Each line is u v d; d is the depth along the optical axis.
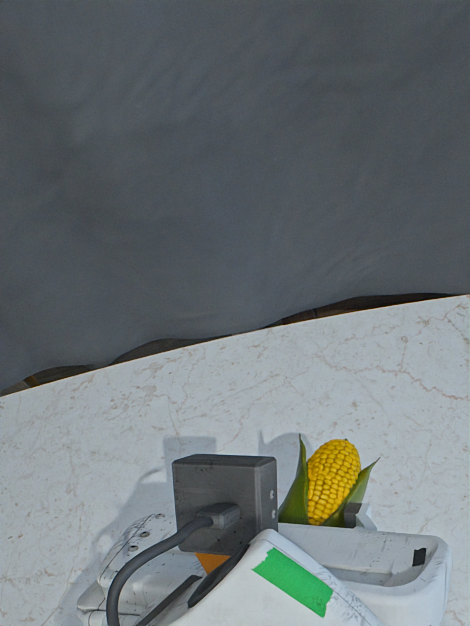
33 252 0.461
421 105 0.389
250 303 0.578
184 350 0.620
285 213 0.485
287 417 0.585
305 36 0.338
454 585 0.526
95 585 0.296
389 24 0.331
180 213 0.448
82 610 0.282
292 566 0.190
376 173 0.453
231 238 0.491
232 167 0.424
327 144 0.424
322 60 0.355
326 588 0.196
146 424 0.598
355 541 0.304
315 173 0.451
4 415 0.621
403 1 0.317
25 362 0.612
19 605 0.555
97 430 0.602
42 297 0.511
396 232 0.524
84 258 0.488
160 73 0.338
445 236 0.528
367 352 0.599
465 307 0.606
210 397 0.600
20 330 0.558
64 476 0.590
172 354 0.620
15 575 0.564
